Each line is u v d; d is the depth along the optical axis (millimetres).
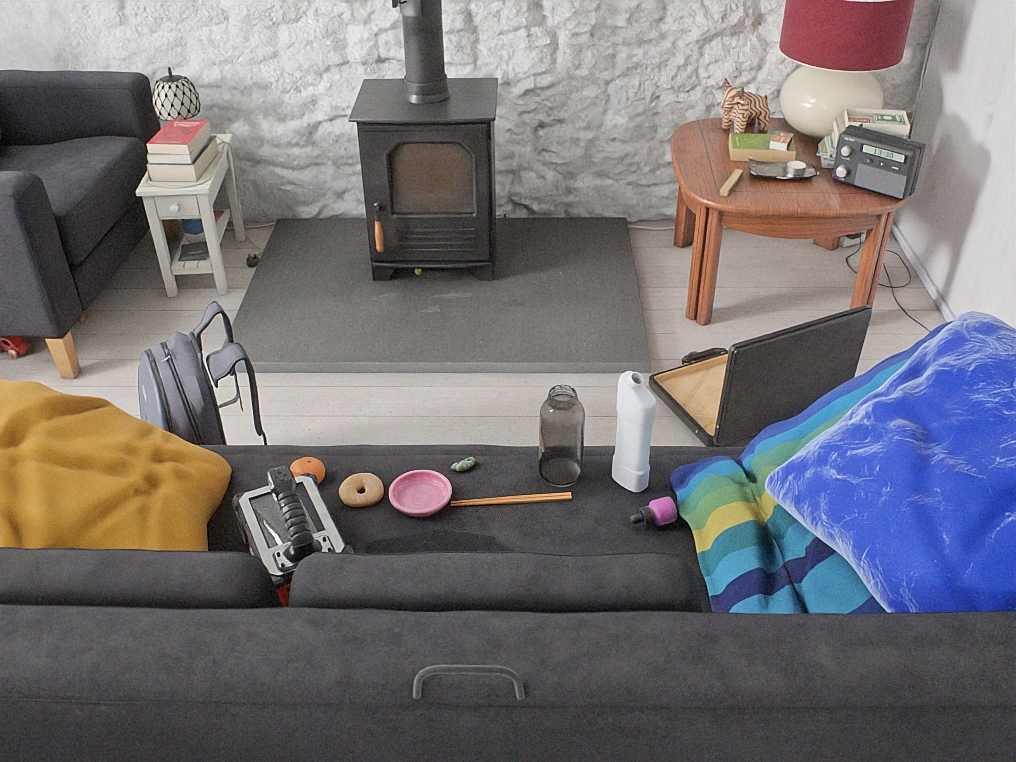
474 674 1166
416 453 2115
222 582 1326
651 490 2013
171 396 2284
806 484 1578
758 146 3200
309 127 3656
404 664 1177
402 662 1179
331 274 3483
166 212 3262
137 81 3381
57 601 1313
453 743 1182
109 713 1166
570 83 3547
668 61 3475
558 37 3454
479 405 2940
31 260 2804
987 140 2988
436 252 3332
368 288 3403
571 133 3635
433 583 1311
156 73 3582
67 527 1657
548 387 3006
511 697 1154
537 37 3432
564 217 3801
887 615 1236
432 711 1159
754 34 3439
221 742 1190
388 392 2997
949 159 3263
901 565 1412
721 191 3003
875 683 1150
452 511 1972
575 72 3518
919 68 3475
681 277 3511
